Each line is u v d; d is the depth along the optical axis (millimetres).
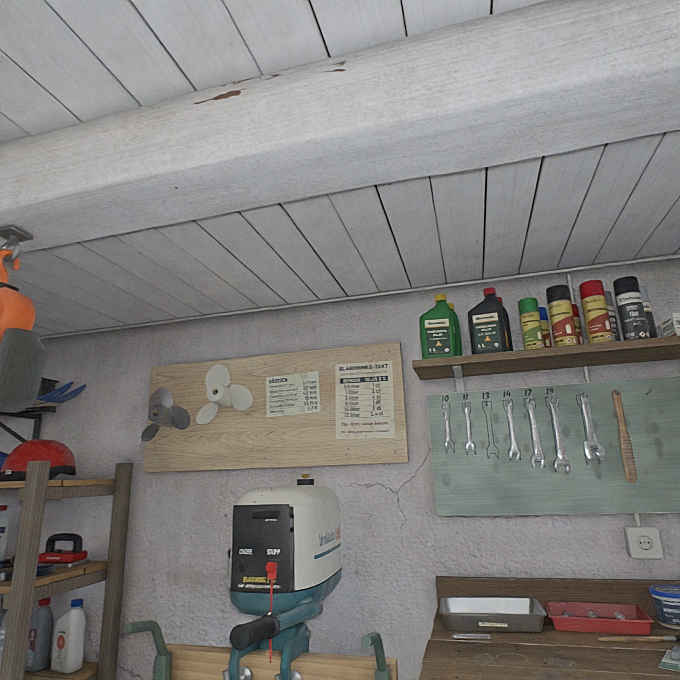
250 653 1143
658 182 1136
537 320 1437
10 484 1495
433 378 1645
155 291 1686
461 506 1503
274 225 1270
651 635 1164
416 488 1588
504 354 1401
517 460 1494
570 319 1413
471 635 1203
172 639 1676
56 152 881
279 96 772
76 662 1641
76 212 909
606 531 1417
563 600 1374
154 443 1866
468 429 1525
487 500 1487
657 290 1548
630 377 1503
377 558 1565
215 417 1825
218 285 1652
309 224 1273
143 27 702
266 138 756
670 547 1364
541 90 656
